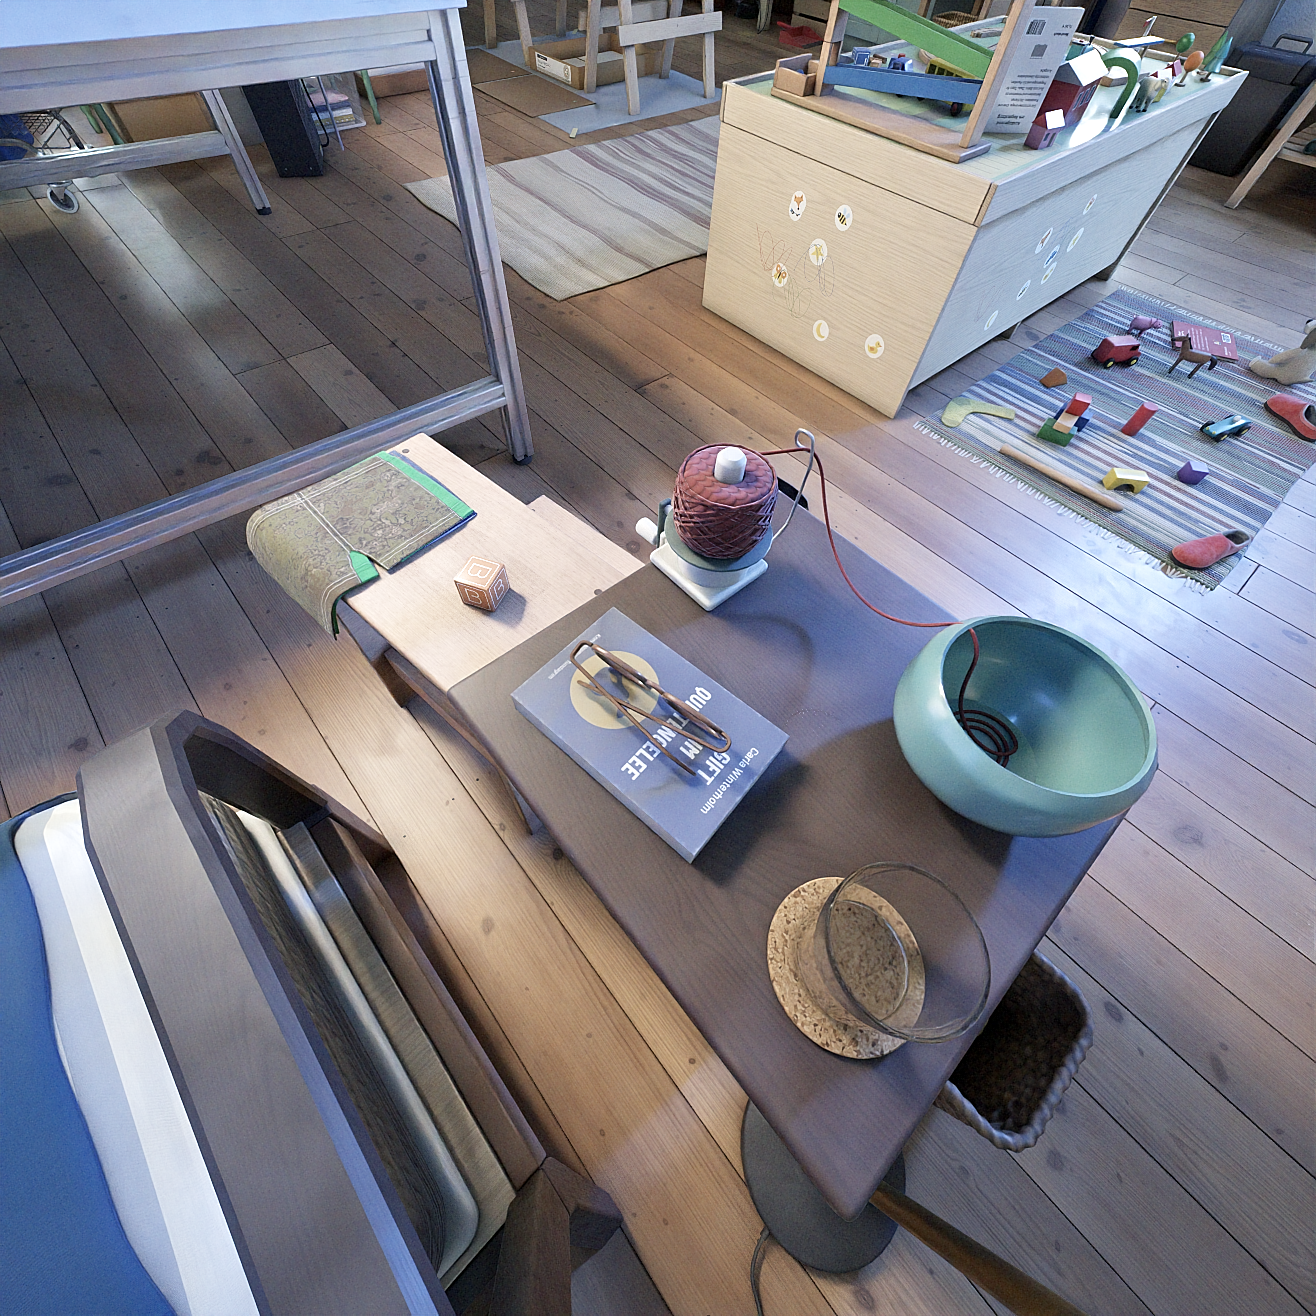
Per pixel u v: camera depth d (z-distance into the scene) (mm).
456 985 826
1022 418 1631
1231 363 1831
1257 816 1019
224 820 598
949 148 1259
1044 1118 622
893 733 452
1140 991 861
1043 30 1240
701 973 356
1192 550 1318
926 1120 767
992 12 3425
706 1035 341
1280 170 2803
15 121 1998
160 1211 347
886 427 1594
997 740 441
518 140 2653
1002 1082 708
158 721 427
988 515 1415
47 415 1463
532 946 856
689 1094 769
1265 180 2726
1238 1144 770
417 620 613
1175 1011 850
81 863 452
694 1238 696
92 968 412
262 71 735
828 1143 315
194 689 1065
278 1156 273
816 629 505
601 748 408
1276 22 2758
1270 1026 846
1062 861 403
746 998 349
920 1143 754
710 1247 693
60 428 1439
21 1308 316
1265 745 1097
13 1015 386
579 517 1352
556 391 1621
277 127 2189
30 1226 333
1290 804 1035
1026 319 1951
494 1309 378
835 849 401
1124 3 3052
